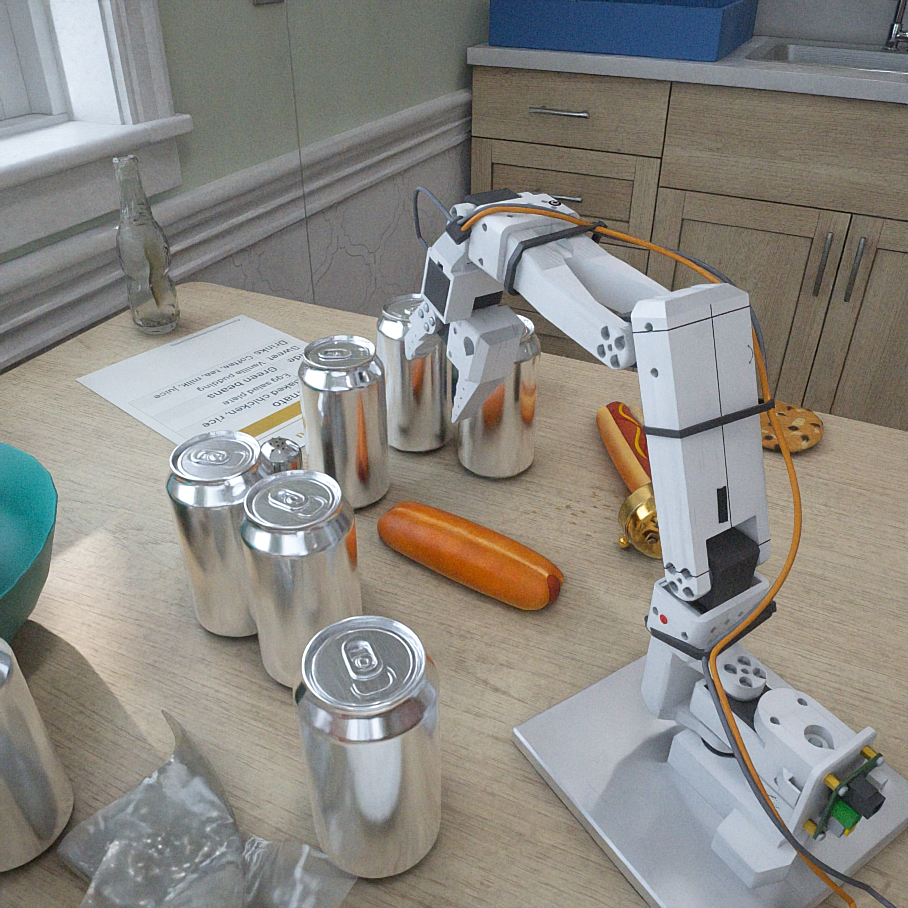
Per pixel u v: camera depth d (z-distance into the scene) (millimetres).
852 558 610
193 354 889
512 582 553
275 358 881
